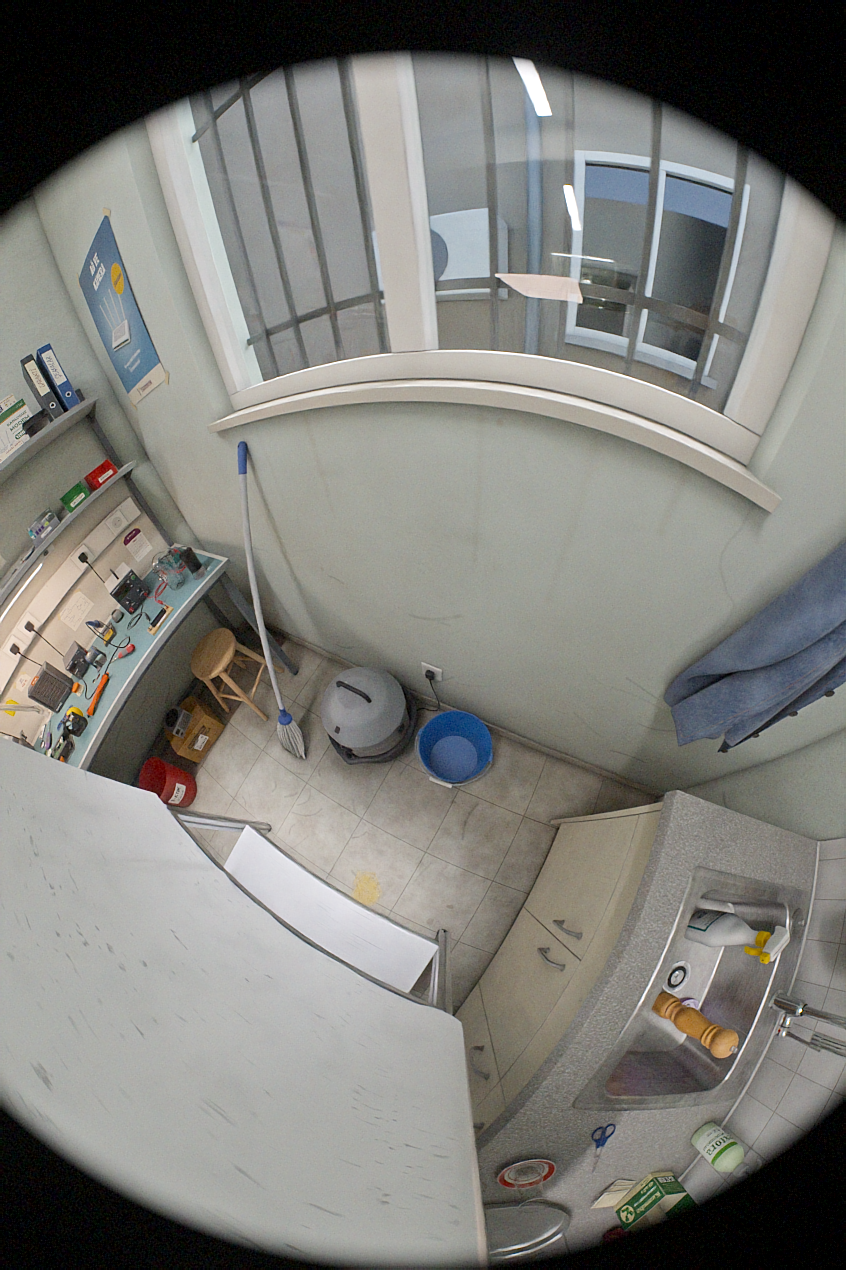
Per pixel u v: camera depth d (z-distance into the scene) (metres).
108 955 0.121
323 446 0.538
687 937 0.315
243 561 1.230
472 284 0.249
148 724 1.319
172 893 0.336
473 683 1.130
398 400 0.369
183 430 0.610
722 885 0.275
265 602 1.525
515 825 1.180
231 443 0.611
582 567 0.513
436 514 0.587
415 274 0.208
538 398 0.282
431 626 0.954
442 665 1.133
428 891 1.060
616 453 0.308
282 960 0.349
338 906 0.861
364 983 0.387
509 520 0.516
